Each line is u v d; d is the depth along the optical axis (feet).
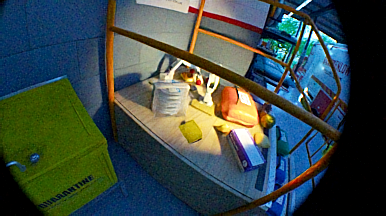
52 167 0.590
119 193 1.978
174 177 2.066
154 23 2.916
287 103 0.705
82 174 0.875
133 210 1.909
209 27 4.447
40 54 1.320
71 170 0.751
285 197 1.258
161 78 3.404
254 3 3.194
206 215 1.889
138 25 2.585
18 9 0.823
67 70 1.785
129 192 2.262
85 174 0.909
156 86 2.296
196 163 1.702
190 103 3.012
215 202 1.571
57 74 1.658
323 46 1.847
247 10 3.418
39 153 0.613
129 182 2.481
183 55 1.173
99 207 1.597
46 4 1.106
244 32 3.721
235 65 4.252
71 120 0.989
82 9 1.561
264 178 1.438
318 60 8.542
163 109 2.450
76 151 0.763
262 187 1.302
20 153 0.523
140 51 2.989
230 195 1.325
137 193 2.283
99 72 2.340
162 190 2.456
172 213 1.977
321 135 4.456
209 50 4.727
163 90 2.288
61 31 1.457
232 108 2.524
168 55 3.990
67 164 0.697
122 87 3.029
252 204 1.064
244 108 2.495
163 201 2.214
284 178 1.648
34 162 0.533
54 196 0.636
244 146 1.793
